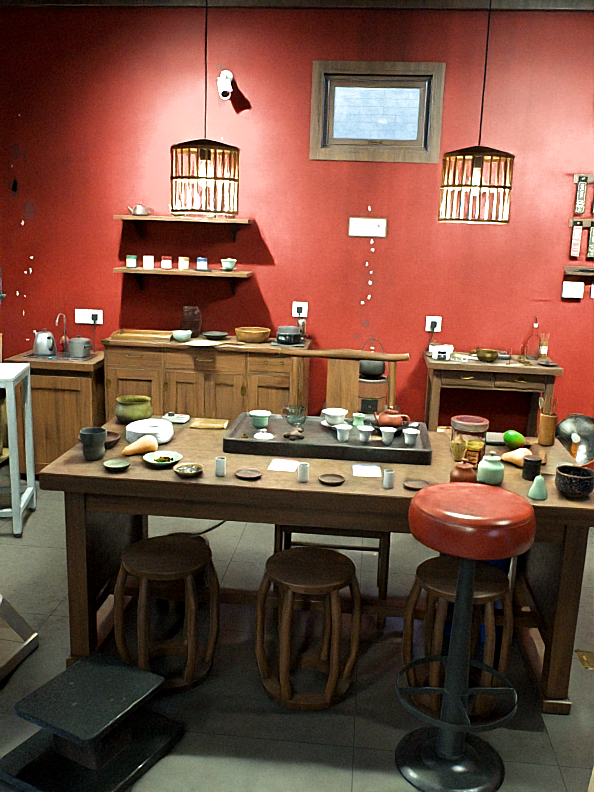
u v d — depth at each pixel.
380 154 4.255
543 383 4.064
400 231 4.341
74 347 4.367
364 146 4.289
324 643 2.648
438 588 2.324
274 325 4.531
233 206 2.524
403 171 4.269
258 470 2.463
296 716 2.386
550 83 4.095
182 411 4.307
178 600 2.973
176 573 2.378
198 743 2.246
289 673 2.387
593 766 2.202
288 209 4.377
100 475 2.398
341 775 2.134
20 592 3.112
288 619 2.333
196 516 2.445
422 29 4.100
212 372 4.233
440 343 4.457
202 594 2.764
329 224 4.372
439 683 2.586
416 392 4.534
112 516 2.828
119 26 4.250
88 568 2.530
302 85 4.223
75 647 2.583
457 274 4.362
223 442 2.680
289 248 4.424
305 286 4.463
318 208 4.359
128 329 4.626
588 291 4.310
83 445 2.708
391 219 4.332
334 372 3.132
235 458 2.620
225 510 2.431
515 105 4.136
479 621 2.590
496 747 2.271
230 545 3.642
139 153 4.391
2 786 2.045
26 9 4.280
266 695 2.488
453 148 4.216
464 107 4.164
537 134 4.157
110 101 4.344
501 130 4.171
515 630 2.919
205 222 4.440
